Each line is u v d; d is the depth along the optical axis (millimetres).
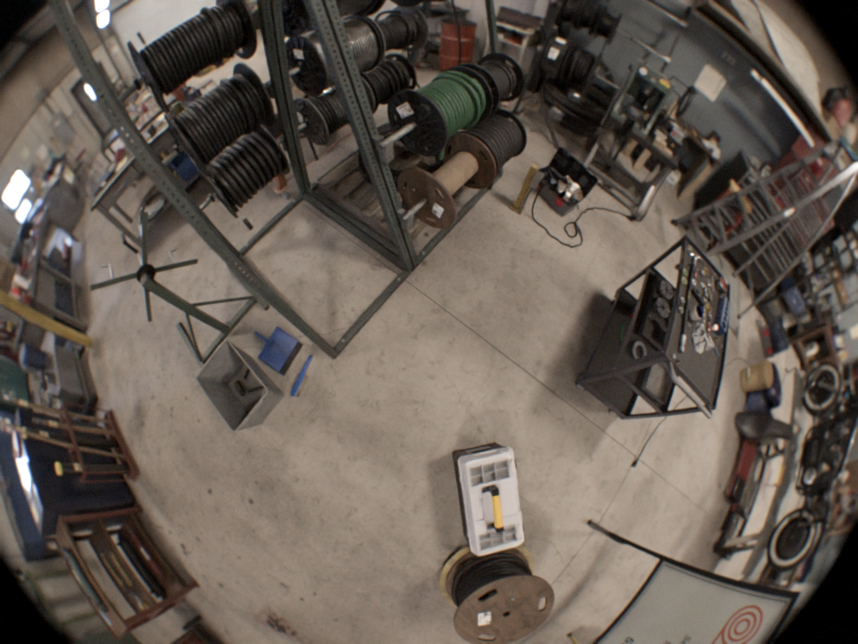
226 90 877
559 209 2110
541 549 1228
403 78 1750
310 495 1362
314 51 1032
